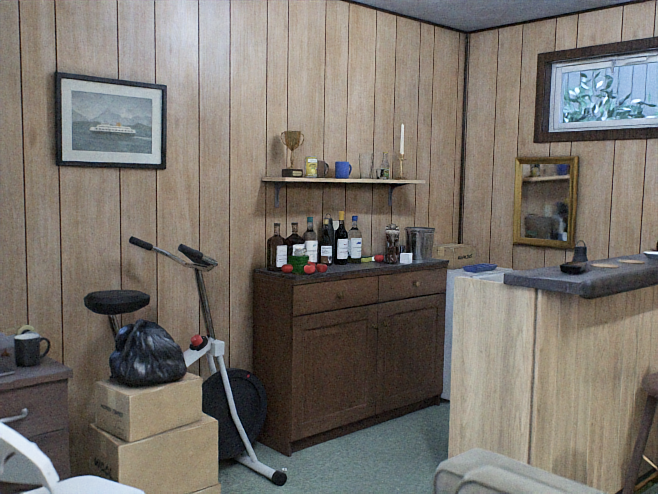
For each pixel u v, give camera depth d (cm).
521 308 235.8
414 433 371.6
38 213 275.8
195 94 320.5
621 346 276.9
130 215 303.1
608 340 268.3
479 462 151.0
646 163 375.2
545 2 381.3
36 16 269.2
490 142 448.9
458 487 132.8
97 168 291.0
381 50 403.6
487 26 441.1
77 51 281.2
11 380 209.0
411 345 392.4
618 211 388.1
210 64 324.7
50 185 278.2
